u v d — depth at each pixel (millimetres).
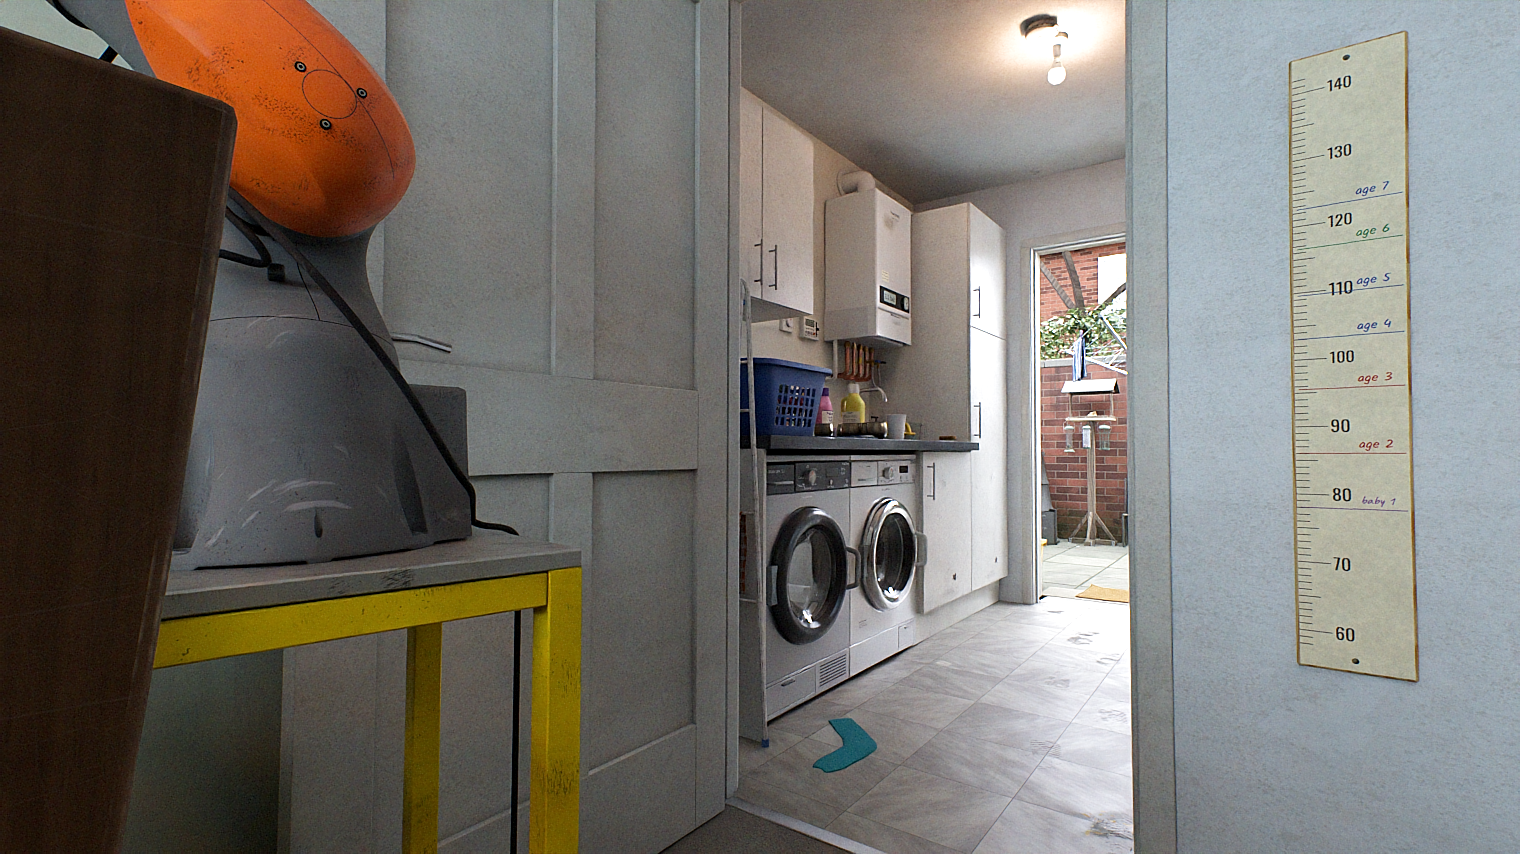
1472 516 947
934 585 3175
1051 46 2672
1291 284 1055
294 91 529
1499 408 935
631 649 1457
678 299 1585
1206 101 1135
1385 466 988
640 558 1480
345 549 555
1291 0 1075
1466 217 958
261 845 1059
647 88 1515
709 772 1630
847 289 3462
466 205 1172
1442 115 974
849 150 3652
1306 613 1035
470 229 1177
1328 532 1022
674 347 1572
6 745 97
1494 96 946
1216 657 1109
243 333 553
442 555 579
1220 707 1104
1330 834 1025
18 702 98
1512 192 934
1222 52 1124
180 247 112
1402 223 985
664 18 1561
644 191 1504
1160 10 1164
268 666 1067
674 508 1566
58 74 102
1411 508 972
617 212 1441
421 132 1112
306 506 546
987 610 3816
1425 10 988
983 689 2549
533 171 1279
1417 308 983
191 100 113
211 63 513
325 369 577
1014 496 4043
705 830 1598
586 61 1364
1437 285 972
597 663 1384
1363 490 1001
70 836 102
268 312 567
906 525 2943
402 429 640
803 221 2814
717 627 1659
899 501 2894
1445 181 970
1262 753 1073
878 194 3395
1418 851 972
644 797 1463
